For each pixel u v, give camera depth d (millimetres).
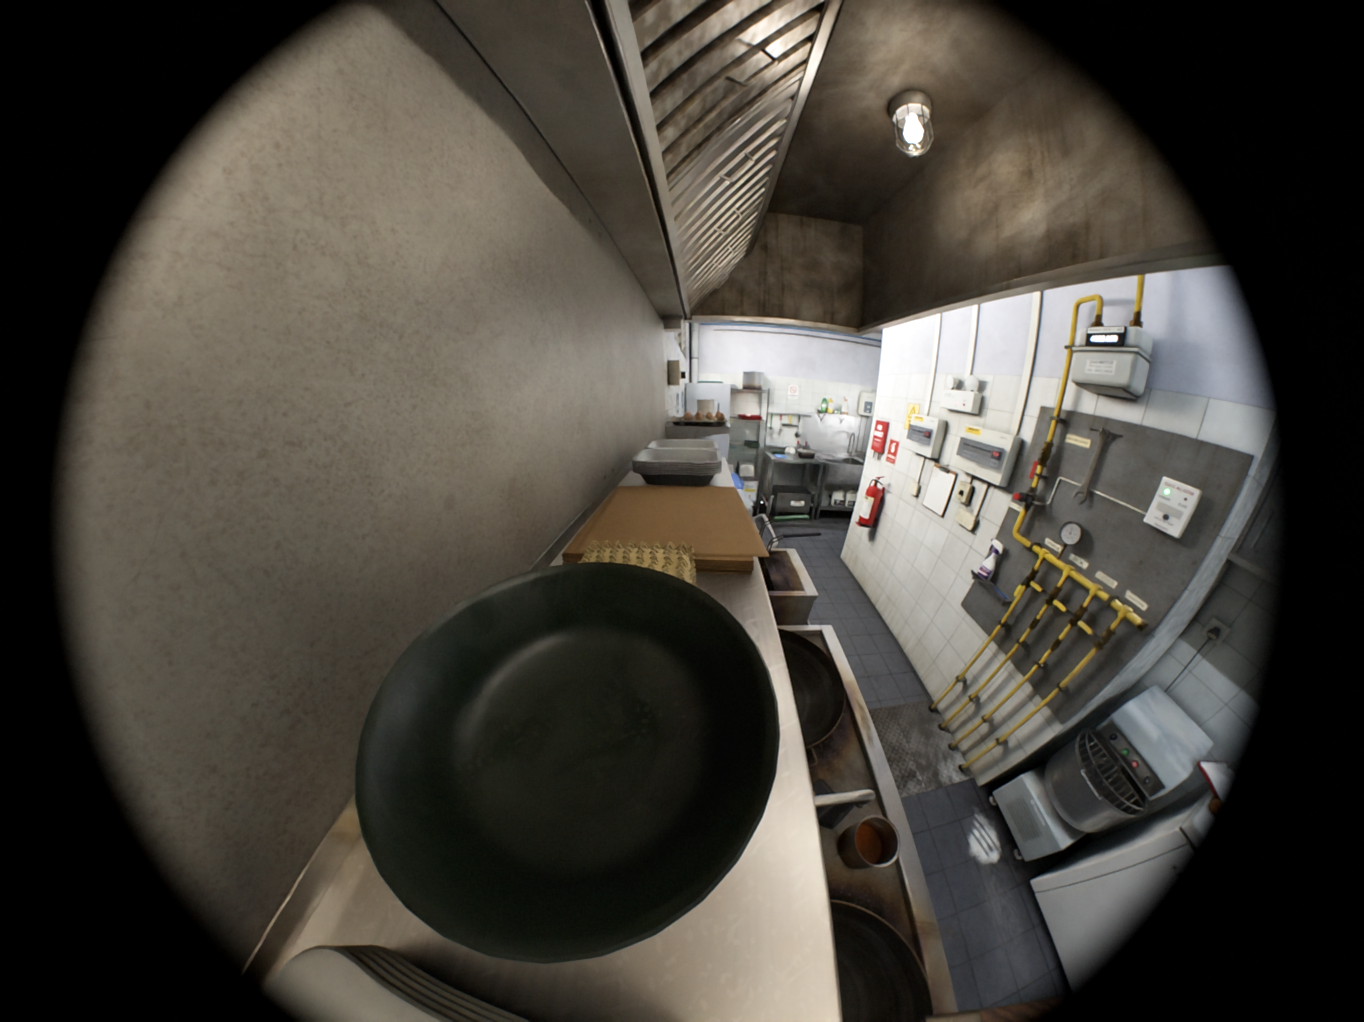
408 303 109
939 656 1330
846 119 299
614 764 96
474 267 149
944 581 1388
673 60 97
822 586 2504
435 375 144
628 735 108
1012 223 225
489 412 204
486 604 125
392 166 59
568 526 365
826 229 811
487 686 115
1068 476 596
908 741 1111
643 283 651
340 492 93
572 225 268
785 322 1016
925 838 654
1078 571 547
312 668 72
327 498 86
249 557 51
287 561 67
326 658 80
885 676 1543
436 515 160
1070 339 452
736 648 104
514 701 116
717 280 957
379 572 117
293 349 58
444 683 96
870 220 705
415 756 65
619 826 71
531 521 282
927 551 1574
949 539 1370
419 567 146
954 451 1308
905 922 212
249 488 51
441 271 123
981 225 299
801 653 907
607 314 449
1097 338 320
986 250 319
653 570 143
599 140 172
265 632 54
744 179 397
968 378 1058
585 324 365
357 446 100
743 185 415
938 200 379
